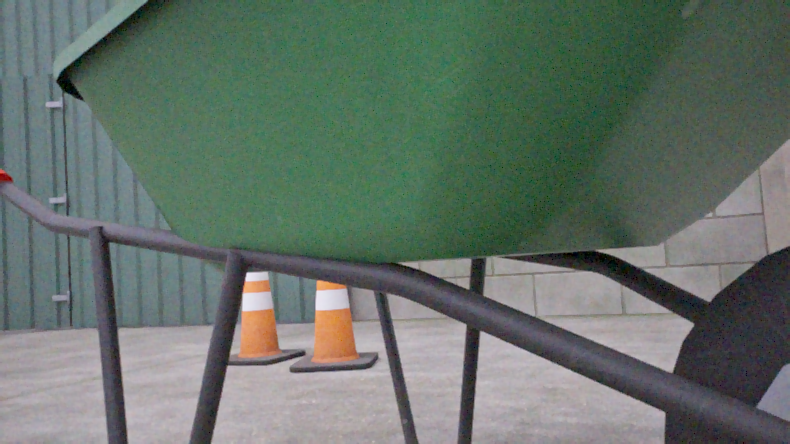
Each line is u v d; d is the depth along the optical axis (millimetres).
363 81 428
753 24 402
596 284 3363
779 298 433
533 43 352
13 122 5070
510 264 3569
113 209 4767
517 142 392
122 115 670
